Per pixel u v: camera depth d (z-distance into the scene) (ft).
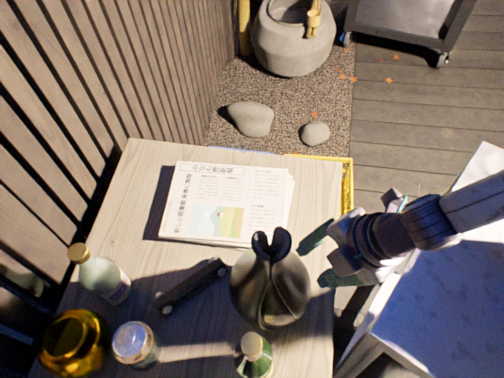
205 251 3.119
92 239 3.195
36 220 2.708
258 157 3.548
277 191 3.265
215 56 7.182
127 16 3.783
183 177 3.352
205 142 7.339
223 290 2.966
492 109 7.561
